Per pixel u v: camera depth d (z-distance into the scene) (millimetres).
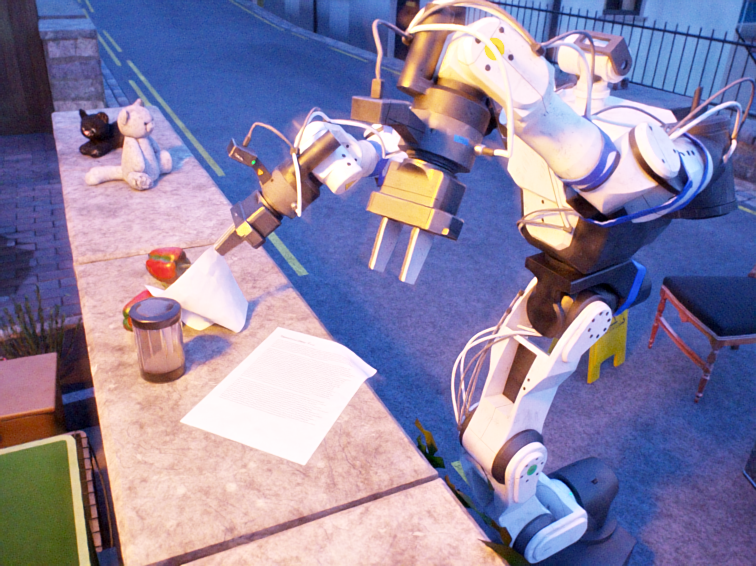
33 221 3950
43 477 1055
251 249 1504
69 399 2290
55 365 1989
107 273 1369
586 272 1215
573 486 1697
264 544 772
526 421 1383
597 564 1693
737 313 2477
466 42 655
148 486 844
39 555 1117
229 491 843
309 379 1065
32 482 1050
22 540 1089
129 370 1068
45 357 2022
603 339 2667
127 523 790
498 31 660
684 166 796
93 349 1121
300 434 949
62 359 2536
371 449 926
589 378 2687
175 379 1047
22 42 5275
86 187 1818
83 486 1888
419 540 787
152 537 772
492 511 1614
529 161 1186
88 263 1435
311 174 1104
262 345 1149
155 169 1865
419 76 684
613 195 777
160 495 832
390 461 906
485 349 1415
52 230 3841
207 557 759
